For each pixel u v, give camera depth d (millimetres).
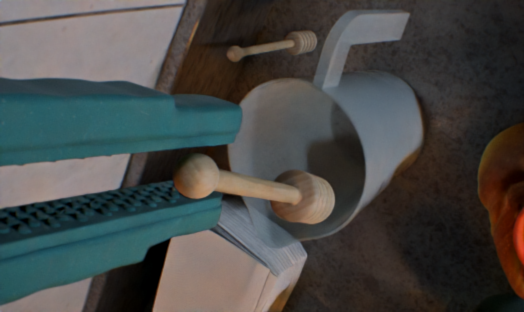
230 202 639
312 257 627
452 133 513
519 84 472
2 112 106
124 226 151
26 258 123
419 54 507
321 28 546
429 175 535
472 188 518
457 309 559
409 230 561
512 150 455
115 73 476
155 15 469
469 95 496
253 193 199
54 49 405
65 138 123
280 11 562
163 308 656
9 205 471
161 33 490
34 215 135
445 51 495
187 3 488
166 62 517
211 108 169
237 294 604
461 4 477
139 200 164
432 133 522
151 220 160
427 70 508
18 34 369
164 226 165
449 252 547
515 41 464
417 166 539
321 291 634
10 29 361
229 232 597
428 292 570
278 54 577
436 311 571
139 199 164
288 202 239
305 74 569
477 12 472
